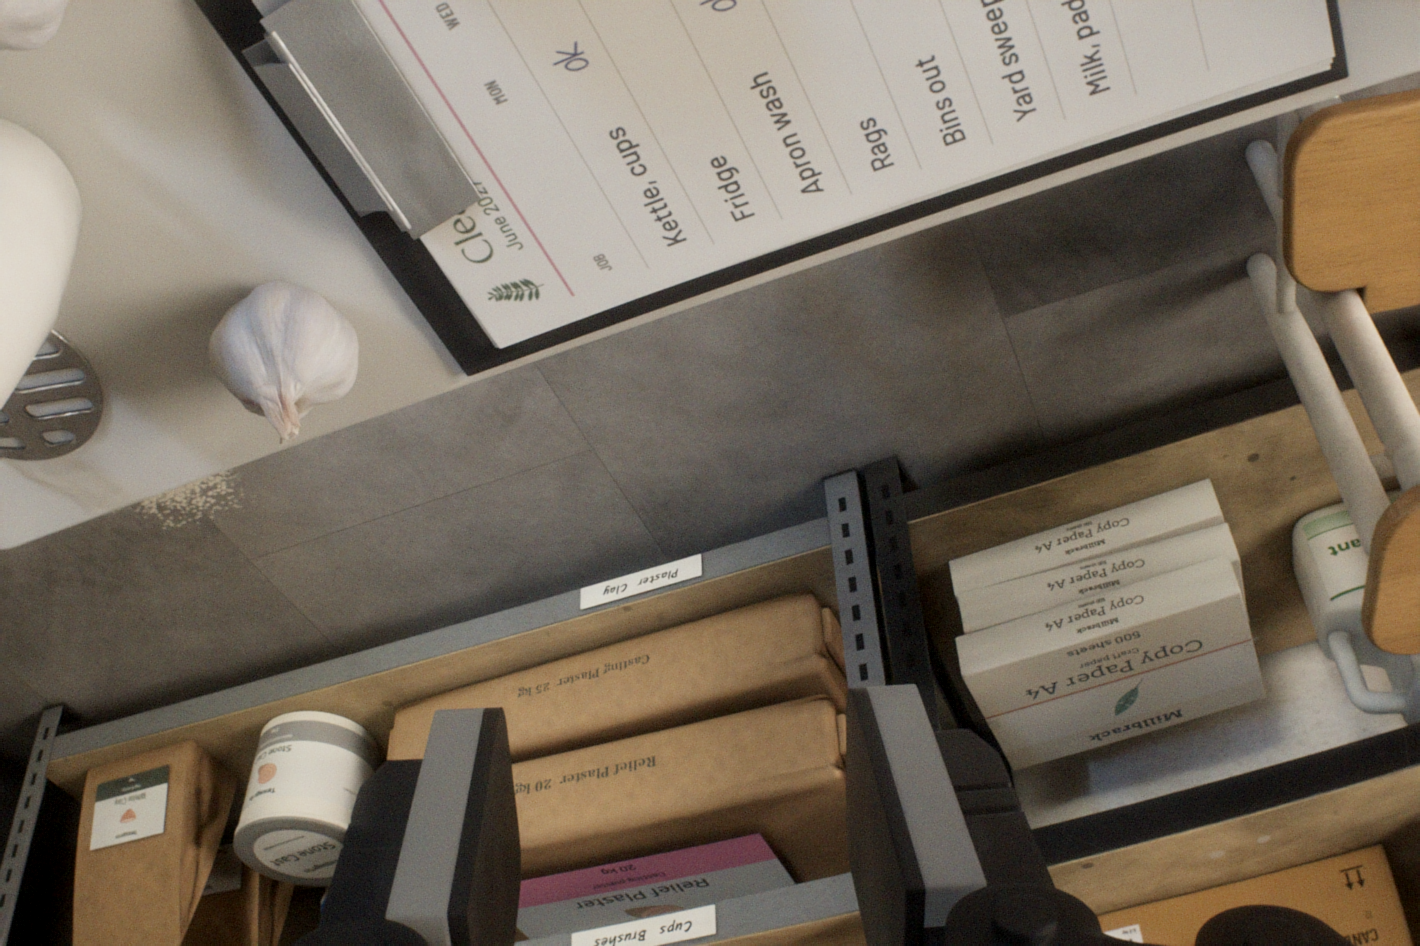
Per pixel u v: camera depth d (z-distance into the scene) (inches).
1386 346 59.87
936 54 16.97
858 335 59.04
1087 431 63.33
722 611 65.57
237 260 19.19
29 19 14.85
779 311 58.04
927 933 4.52
